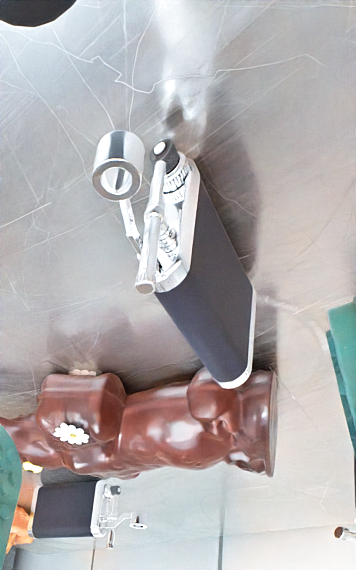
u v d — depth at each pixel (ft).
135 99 0.532
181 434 0.858
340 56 0.485
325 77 0.499
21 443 1.035
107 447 0.944
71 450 0.990
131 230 0.508
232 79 0.507
